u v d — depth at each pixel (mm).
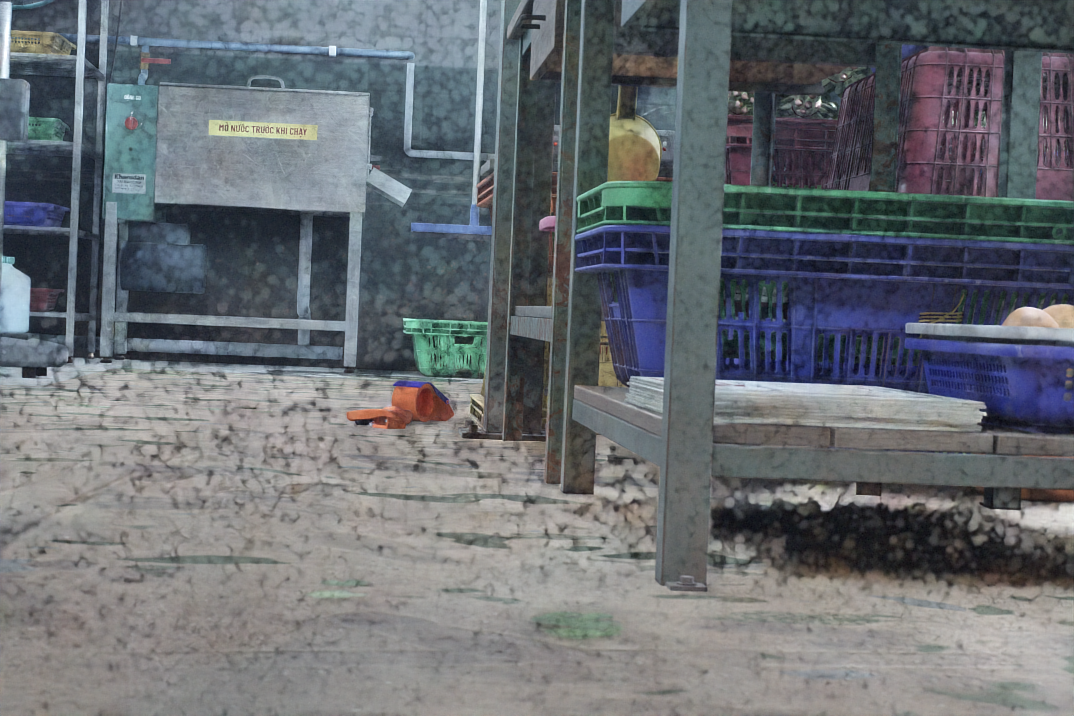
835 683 1393
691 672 1412
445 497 2642
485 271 7826
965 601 1845
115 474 2744
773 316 2433
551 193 3918
